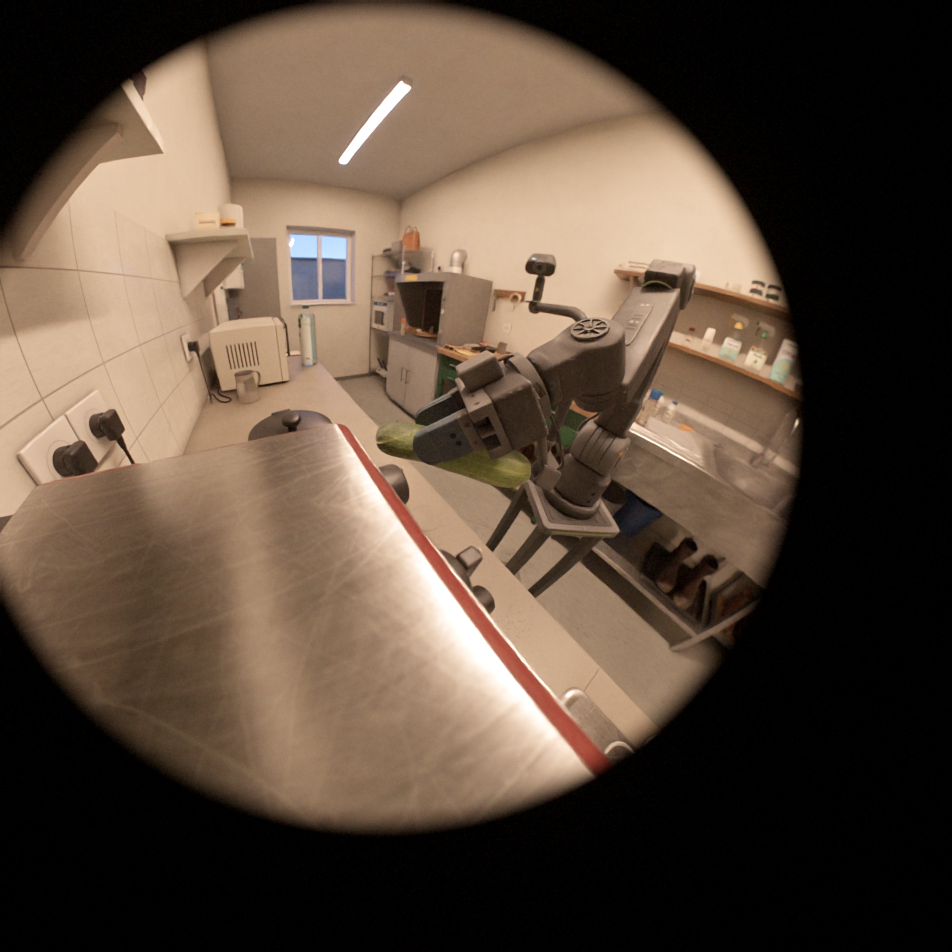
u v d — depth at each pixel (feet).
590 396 0.597
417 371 7.328
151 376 1.340
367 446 1.965
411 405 8.061
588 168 2.787
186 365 2.089
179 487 0.271
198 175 2.285
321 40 1.411
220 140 3.362
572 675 0.540
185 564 0.182
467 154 4.625
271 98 2.567
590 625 2.427
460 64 1.802
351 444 0.410
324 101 2.872
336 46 1.554
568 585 3.109
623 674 1.636
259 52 1.435
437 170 5.762
